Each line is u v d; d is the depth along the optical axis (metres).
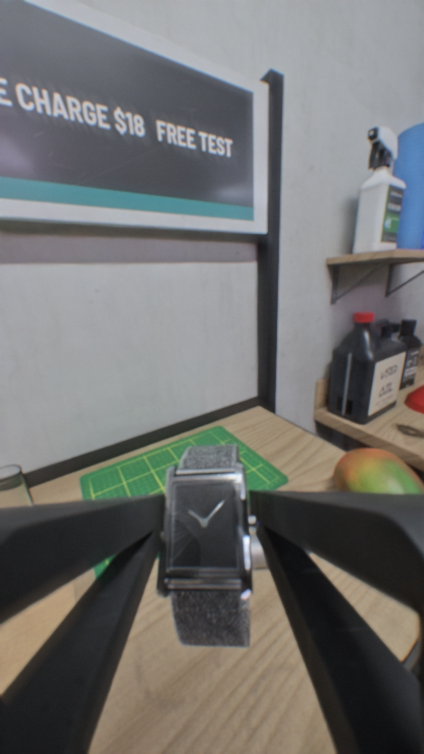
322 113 0.584
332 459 0.473
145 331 0.496
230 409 0.642
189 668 0.224
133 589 0.063
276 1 0.471
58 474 0.464
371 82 0.636
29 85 0.310
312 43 0.529
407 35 0.659
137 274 0.463
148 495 0.083
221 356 0.605
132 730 0.194
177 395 0.569
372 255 0.606
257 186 0.502
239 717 0.198
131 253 0.449
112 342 0.470
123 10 0.366
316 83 0.556
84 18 0.321
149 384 0.528
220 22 0.433
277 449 0.510
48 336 0.416
